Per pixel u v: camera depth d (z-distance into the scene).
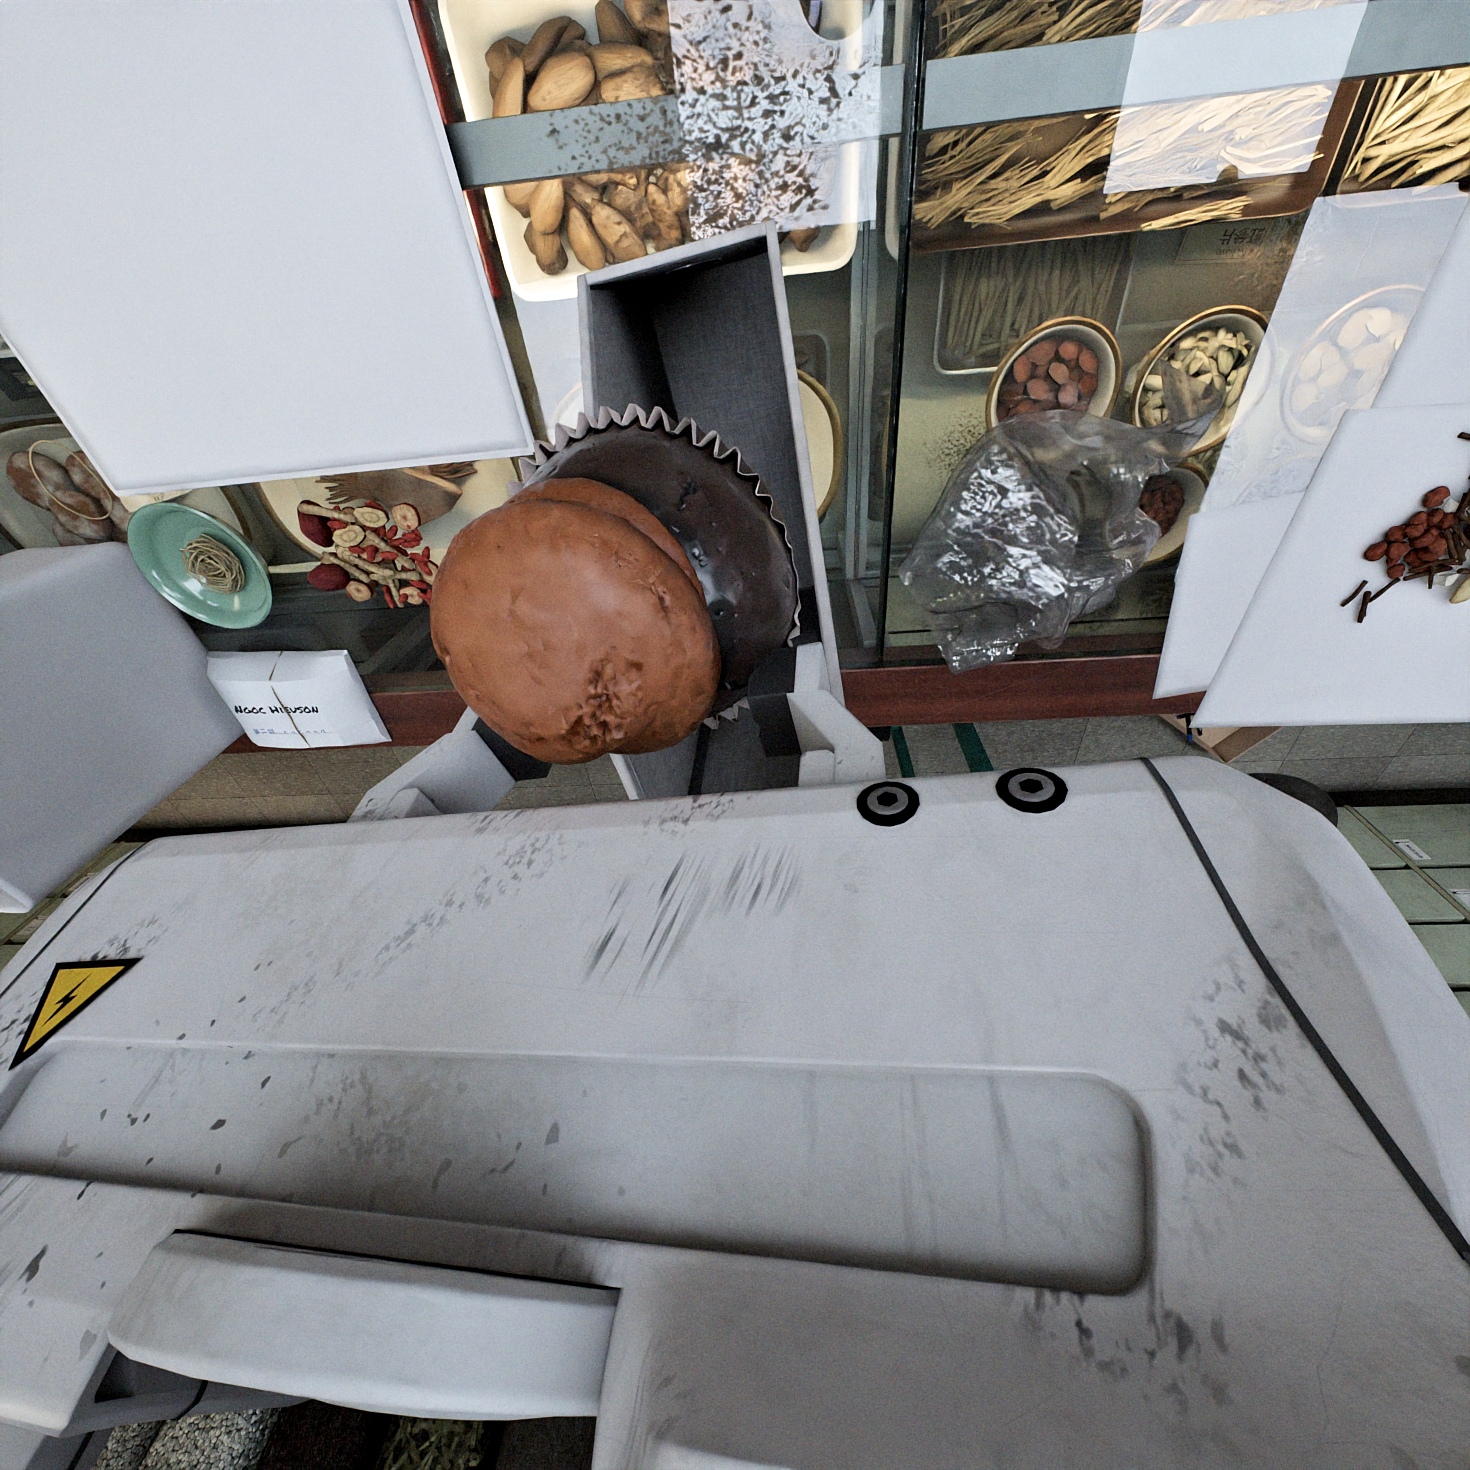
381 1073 0.074
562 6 0.450
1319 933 0.055
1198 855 0.065
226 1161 0.071
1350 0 0.433
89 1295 0.061
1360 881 0.058
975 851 0.072
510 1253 0.056
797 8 0.424
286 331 0.416
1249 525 0.474
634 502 0.102
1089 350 0.549
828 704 0.108
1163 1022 0.055
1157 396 0.574
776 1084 0.062
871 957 0.066
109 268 0.398
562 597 0.092
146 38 0.333
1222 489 0.820
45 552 0.508
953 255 0.670
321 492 0.678
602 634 0.094
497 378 0.428
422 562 0.509
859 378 0.599
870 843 0.076
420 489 0.646
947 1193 0.053
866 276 0.697
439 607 0.100
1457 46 0.327
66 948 0.100
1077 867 0.067
